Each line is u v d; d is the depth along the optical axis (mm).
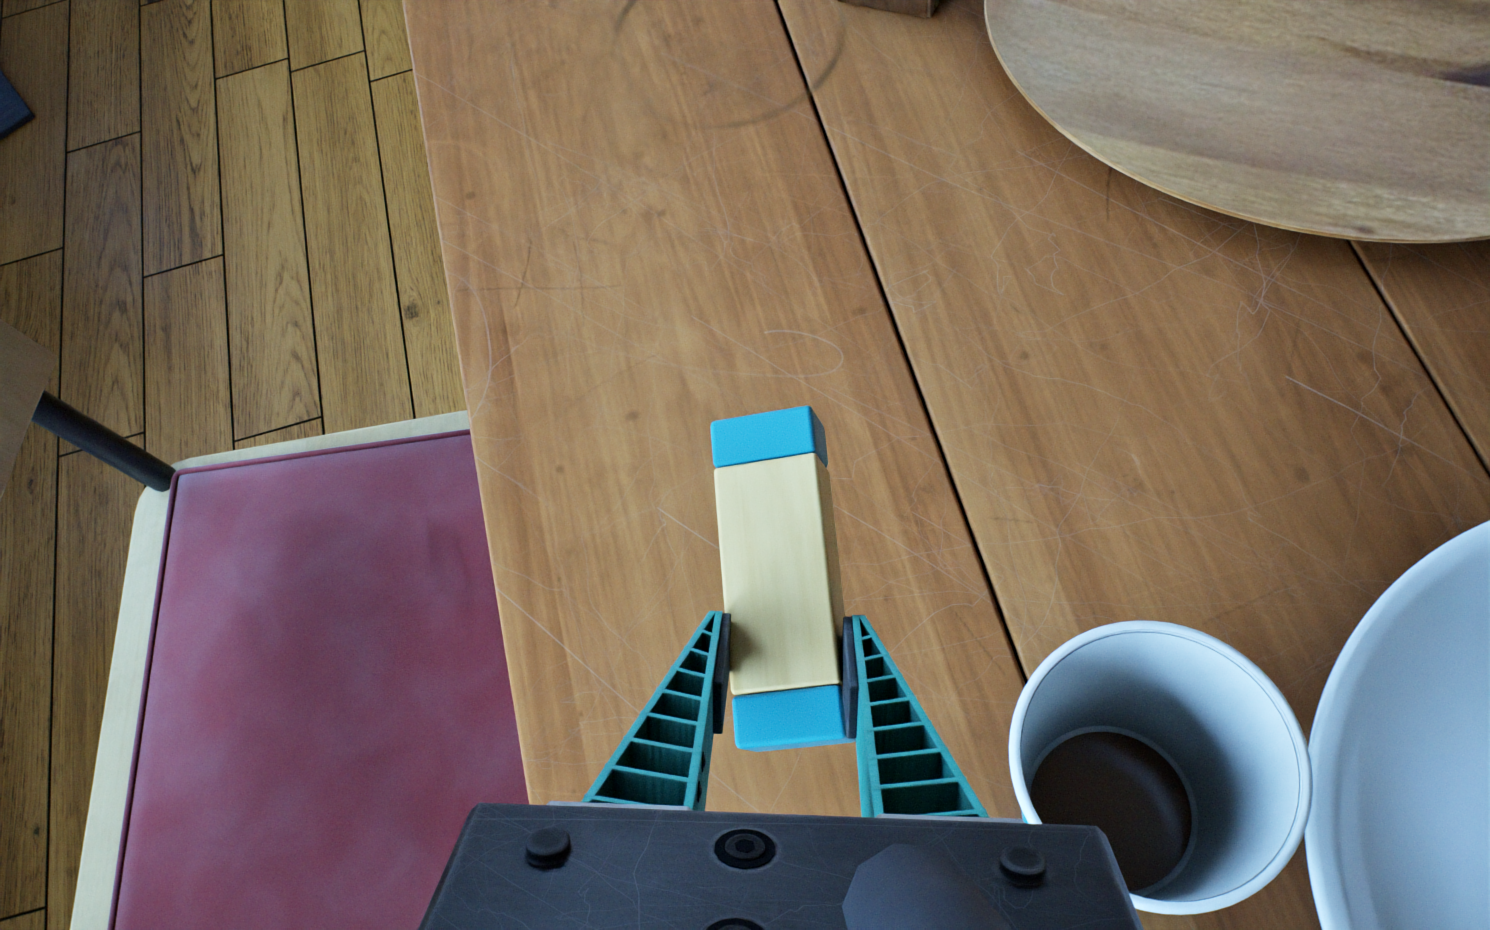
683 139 559
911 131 542
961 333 493
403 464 827
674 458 486
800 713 258
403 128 1603
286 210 1568
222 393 1453
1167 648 346
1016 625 436
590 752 438
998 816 409
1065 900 149
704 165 550
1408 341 466
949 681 431
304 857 714
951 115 543
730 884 152
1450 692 395
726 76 572
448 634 767
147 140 1660
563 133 571
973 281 503
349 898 700
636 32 593
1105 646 348
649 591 462
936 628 440
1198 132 509
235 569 807
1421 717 392
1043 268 501
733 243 529
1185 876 376
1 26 1813
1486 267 473
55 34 1784
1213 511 445
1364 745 384
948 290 503
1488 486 435
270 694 764
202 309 1515
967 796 195
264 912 703
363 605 782
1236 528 441
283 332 1481
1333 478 444
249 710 761
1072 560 444
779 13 587
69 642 1334
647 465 486
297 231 1550
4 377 711
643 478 484
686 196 544
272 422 1425
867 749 209
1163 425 463
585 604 464
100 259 1576
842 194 532
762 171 544
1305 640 420
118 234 1591
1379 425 450
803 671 260
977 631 437
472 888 151
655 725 220
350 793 729
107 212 1611
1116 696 385
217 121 1661
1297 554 433
